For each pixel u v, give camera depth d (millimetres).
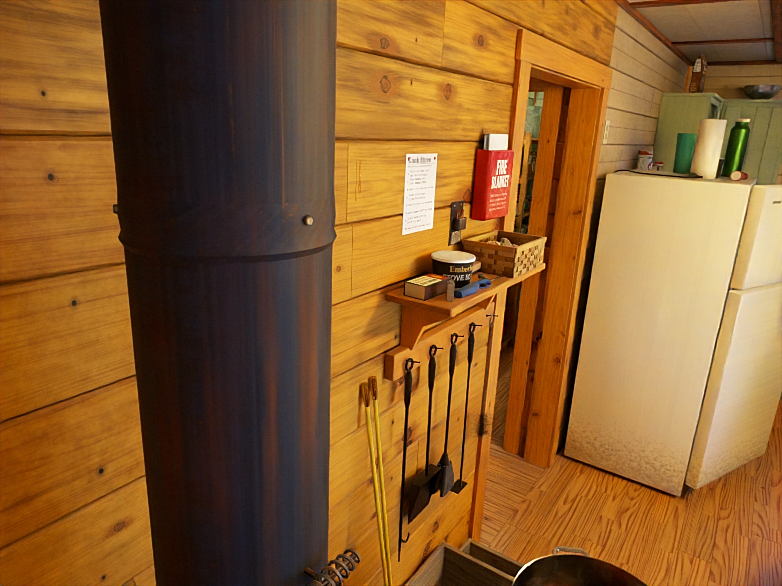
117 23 357
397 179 1324
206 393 415
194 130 360
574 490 2937
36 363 719
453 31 1401
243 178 375
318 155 412
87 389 783
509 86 1740
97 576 856
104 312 782
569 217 2751
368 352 1368
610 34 2514
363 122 1175
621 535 2620
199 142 363
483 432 1986
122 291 798
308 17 375
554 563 1051
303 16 372
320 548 525
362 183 1214
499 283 1515
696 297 2631
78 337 758
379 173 1259
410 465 1687
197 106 356
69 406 767
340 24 1059
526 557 2456
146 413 448
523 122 1840
